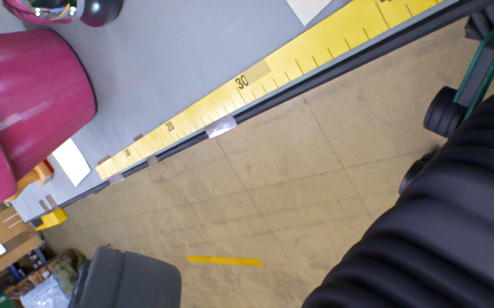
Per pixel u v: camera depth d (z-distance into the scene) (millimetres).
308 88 209
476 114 625
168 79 290
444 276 472
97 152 459
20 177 360
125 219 3406
